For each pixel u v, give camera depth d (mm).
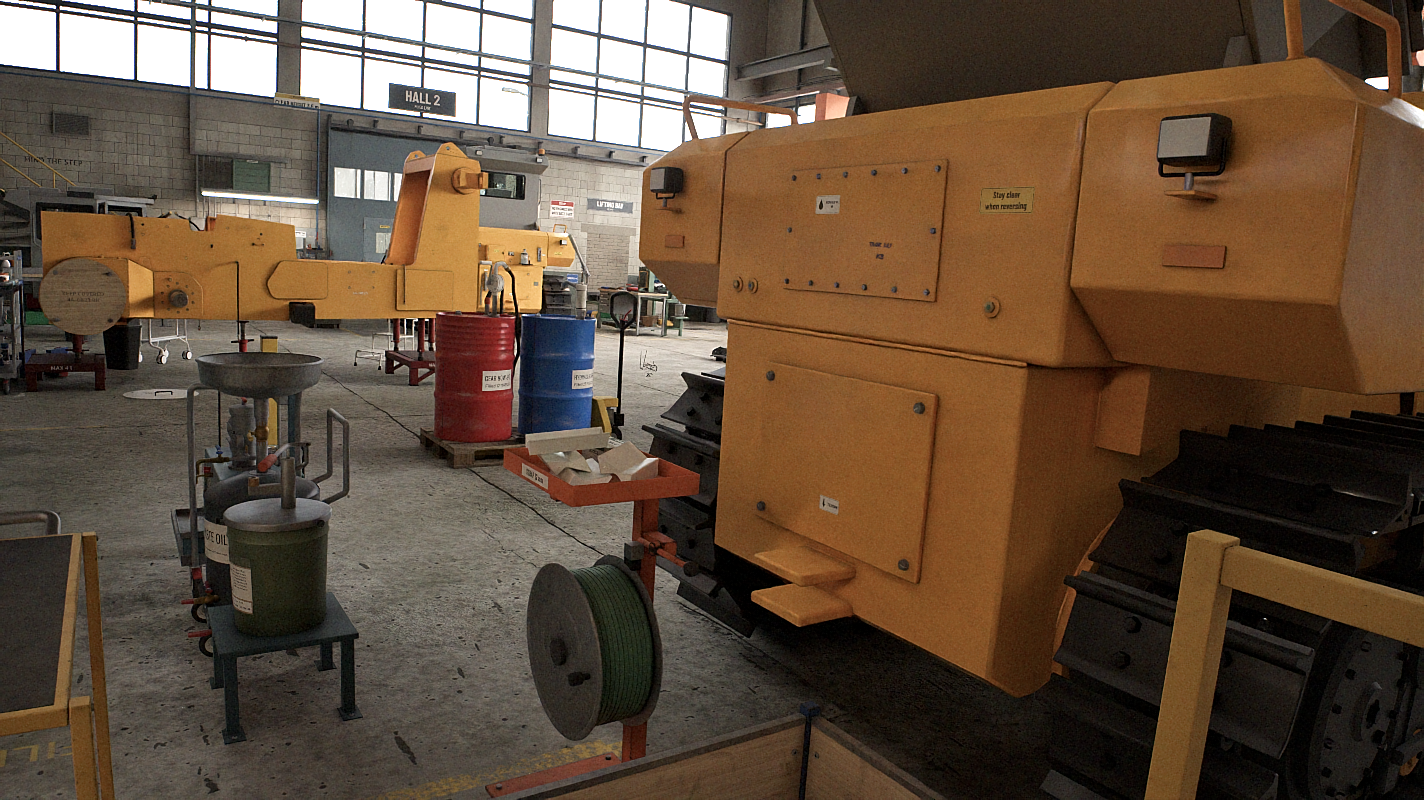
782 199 2670
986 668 2099
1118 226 1788
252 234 8637
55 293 7495
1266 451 2003
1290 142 1511
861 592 2444
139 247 8115
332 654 3121
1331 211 1462
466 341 6275
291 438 3742
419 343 9802
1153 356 1913
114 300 7755
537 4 20796
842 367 2479
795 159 2614
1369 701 1888
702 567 3322
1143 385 2070
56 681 1144
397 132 19368
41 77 15724
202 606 3400
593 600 2205
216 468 3786
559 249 16096
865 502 2392
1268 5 2080
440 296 9759
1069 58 2484
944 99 2912
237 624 2757
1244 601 1749
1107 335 1953
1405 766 2308
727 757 1689
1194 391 2185
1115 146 1785
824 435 2519
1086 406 2139
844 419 2449
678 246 3142
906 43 2888
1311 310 1510
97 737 1773
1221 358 1774
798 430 2612
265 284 8775
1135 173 1752
